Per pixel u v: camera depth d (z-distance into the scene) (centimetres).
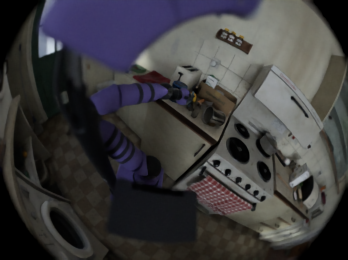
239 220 85.5
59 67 6.7
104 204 77.5
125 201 12.6
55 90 7.6
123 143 33.3
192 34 85.5
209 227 89.5
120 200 12.5
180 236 10.9
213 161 60.0
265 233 68.2
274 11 32.2
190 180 80.2
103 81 172.5
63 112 10.1
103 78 168.4
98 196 80.3
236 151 59.5
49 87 84.2
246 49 66.5
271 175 56.0
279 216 50.2
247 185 50.8
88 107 11.7
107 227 8.7
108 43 6.9
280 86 39.7
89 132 14.2
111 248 44.9
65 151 92.0
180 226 12.2
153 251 57.1
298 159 65.7
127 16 5.9
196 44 88.8
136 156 38.2
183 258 55.5
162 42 105.9
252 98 77.9
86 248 19.8
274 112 47.0
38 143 54.3
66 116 10.8
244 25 57.0
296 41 34.3
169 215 13.1
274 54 54.4
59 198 43.8
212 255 59.5
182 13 8.4
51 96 93.9
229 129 76.3
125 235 8.8
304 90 47.3
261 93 48.2
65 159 86.1
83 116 11.4
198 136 70.5
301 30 24.2
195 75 76.1
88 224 53.5
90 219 58.7
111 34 6.4
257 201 50.8
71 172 81.2
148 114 89.8
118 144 31.3
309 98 45.6
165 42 104.1
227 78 87.8
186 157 85.9
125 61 10.1
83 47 5.3
